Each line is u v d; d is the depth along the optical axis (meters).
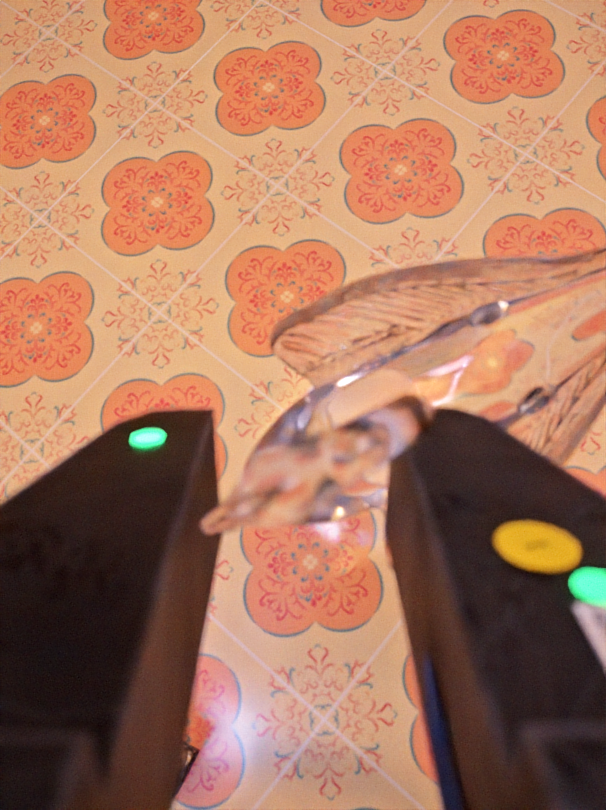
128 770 0.056
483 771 0.056
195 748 0.286
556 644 0.063
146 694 0.063
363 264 0.344
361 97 0.374
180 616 0.081
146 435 0.104
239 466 0.320
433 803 0.273
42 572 0.073
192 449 0.100
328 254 0.348
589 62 0.367
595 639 0.063
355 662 0.291
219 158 0.371
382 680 0.288
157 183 0.370
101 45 0.402
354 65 0.381
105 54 0.400
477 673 0.059
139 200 0.368
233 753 0.285
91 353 0.344
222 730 0.288
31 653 0.062
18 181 0.379
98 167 0.377
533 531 0.079
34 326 0.352
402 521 0.102
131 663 0.061
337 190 0.358
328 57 0.384
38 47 0.407
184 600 0.084
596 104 0.359
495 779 0.053
